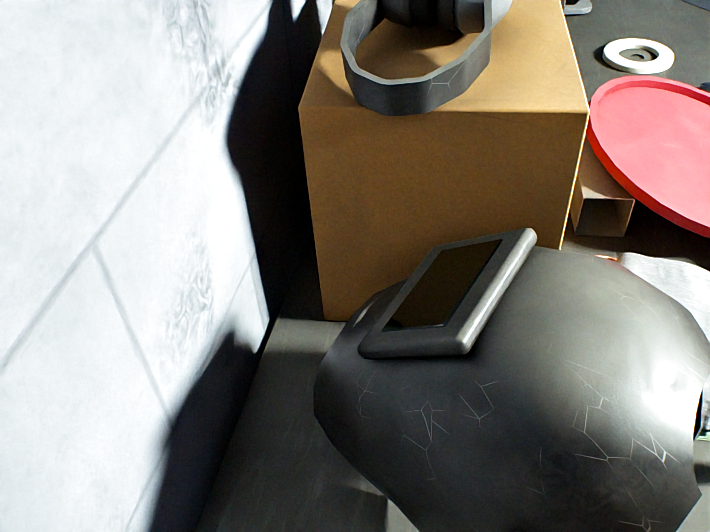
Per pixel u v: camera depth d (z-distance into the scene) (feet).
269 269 2.428
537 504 1.363
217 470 2.110
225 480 2.001
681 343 1.459
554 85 1.854
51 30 1.120
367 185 2.000
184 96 1.625
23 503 1.174
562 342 1.374
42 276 1.162
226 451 2.074
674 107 3.005
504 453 1.361
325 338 2.388
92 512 1.402
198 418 1.915
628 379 1.335
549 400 1.327
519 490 1.370
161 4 1.471
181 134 1.629
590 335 1.388
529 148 1.848
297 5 2.438
